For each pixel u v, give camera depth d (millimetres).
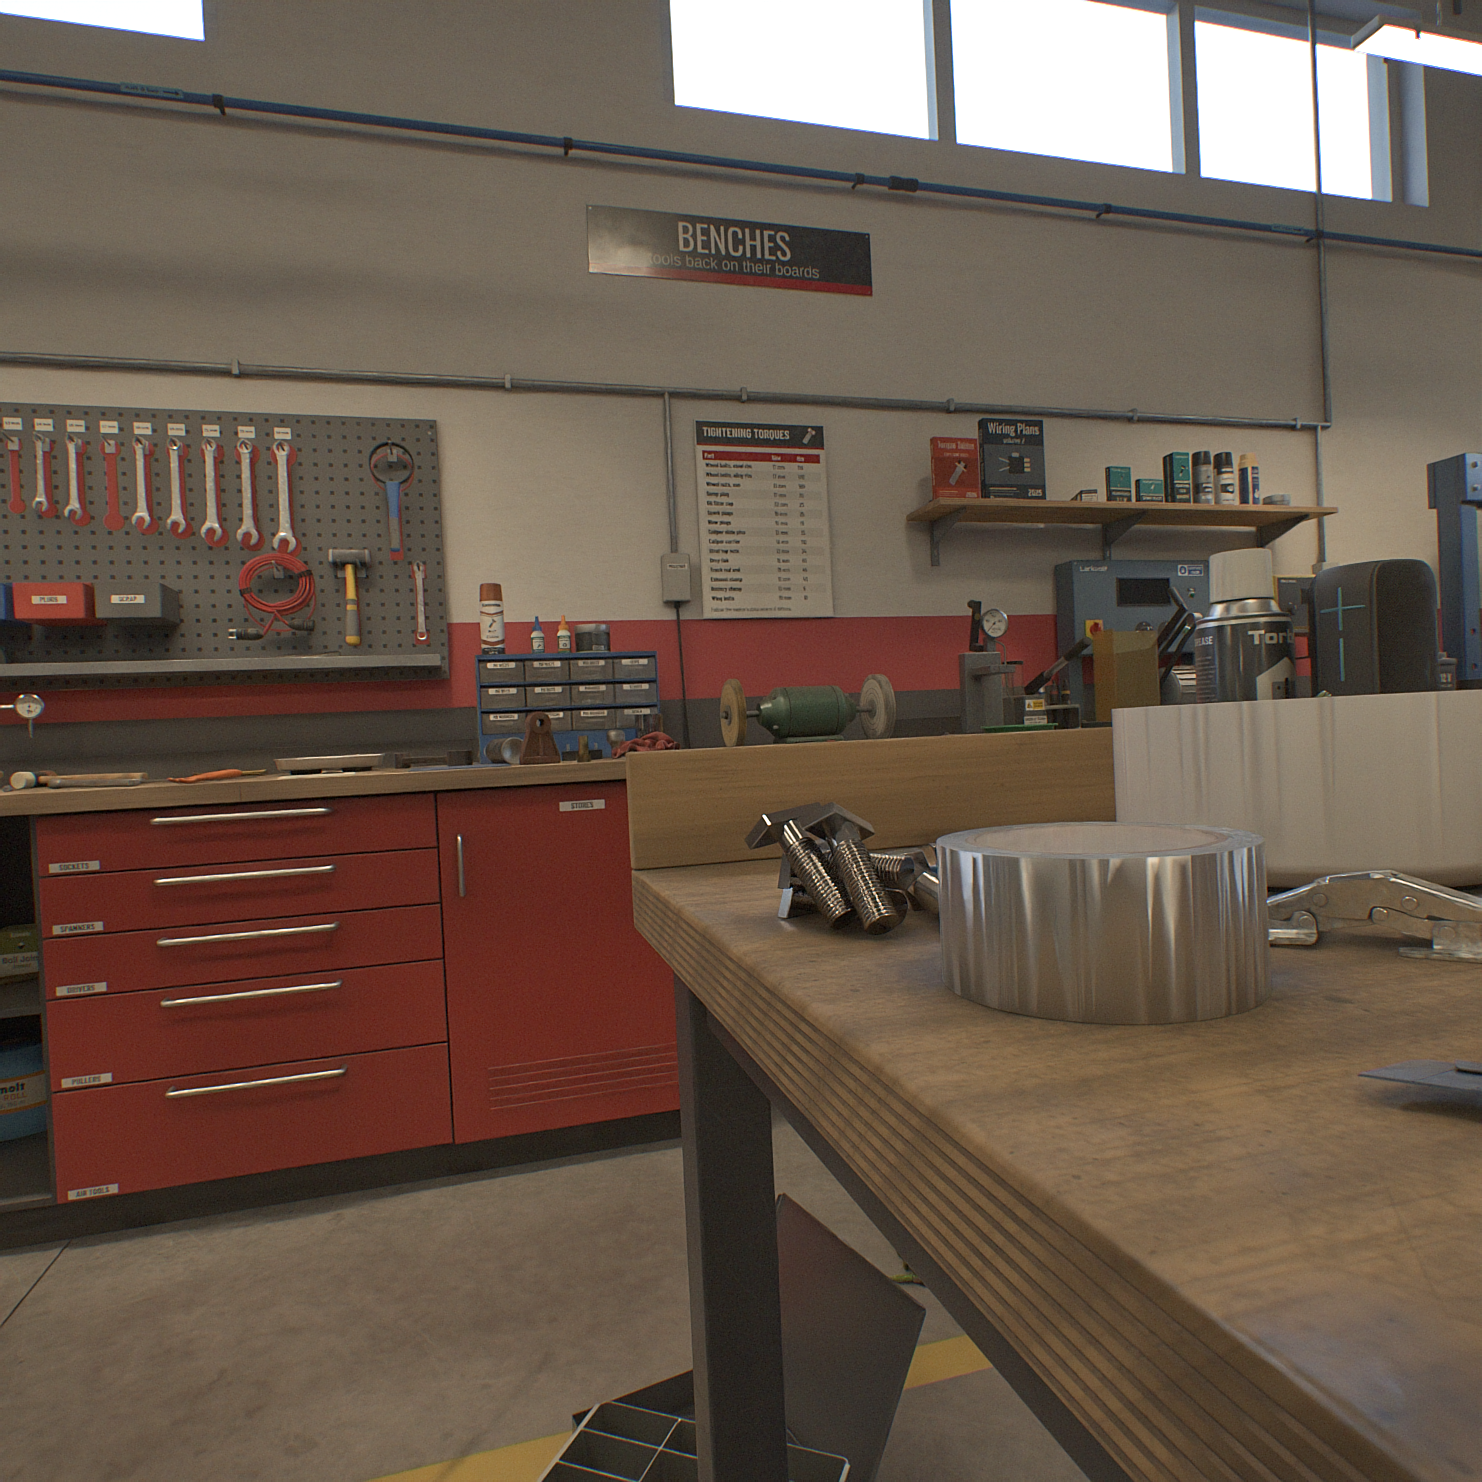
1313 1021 273
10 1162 2059
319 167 2621
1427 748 429
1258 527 3461
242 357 2569
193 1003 1900
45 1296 1724
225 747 2557
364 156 2653
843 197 3043
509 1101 2107
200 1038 1940
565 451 2804
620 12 2848
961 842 331
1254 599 664
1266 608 662
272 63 2589
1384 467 3650
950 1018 292
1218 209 3440
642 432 2866
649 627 2872
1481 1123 202
